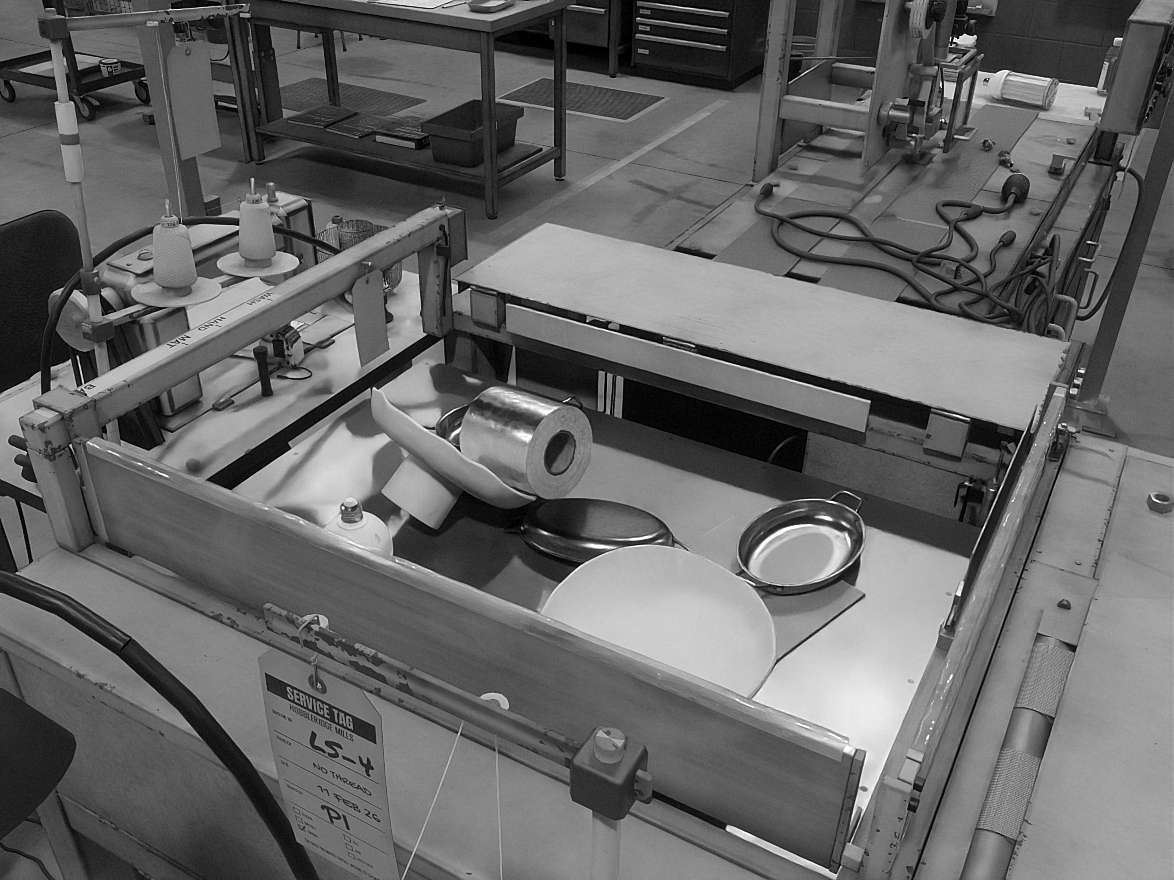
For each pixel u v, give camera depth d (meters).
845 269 2.213
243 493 1.741
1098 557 1.469
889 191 2.611
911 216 2.468
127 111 6.215
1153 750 1.134
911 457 1.759
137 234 1.678
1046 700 1.240
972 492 1.803
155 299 1.613
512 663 1.161
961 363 1.801
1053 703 1.237
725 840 1.101
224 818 1.279
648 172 5.495
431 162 4.988
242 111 5.397
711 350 2.273
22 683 1.390
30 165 5.423
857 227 2.413
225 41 7.574
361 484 1.767
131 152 5.616
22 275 2.397
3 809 0.774
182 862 1.407
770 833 1.083
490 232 4.796
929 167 2.756
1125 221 5.041
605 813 0.450
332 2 4.769
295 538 1.251
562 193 5.221
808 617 1.511
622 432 1.913
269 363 2.046
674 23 6.695
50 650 1.318
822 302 1.988
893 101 2.596
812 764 1.009
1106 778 1.102
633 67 7.244
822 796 1.022
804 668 1.434
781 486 1.783
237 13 1.599
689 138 5.975
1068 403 3.617
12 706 0.819
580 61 7.353
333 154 5.645
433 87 6.749
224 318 1.614
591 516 1.630
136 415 1.794
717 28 6.595
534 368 2.190
